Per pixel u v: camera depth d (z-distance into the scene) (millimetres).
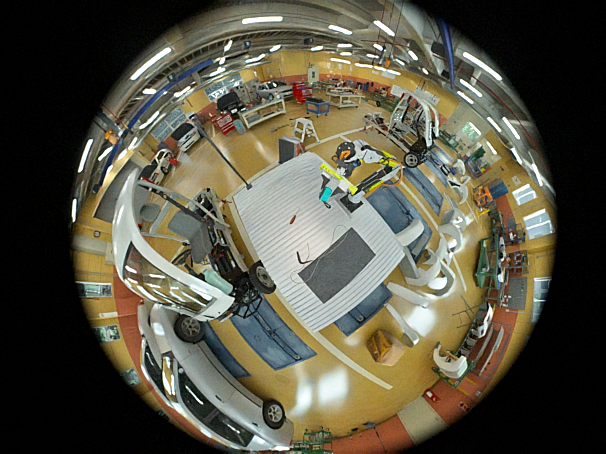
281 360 973
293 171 905
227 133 3041
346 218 760
